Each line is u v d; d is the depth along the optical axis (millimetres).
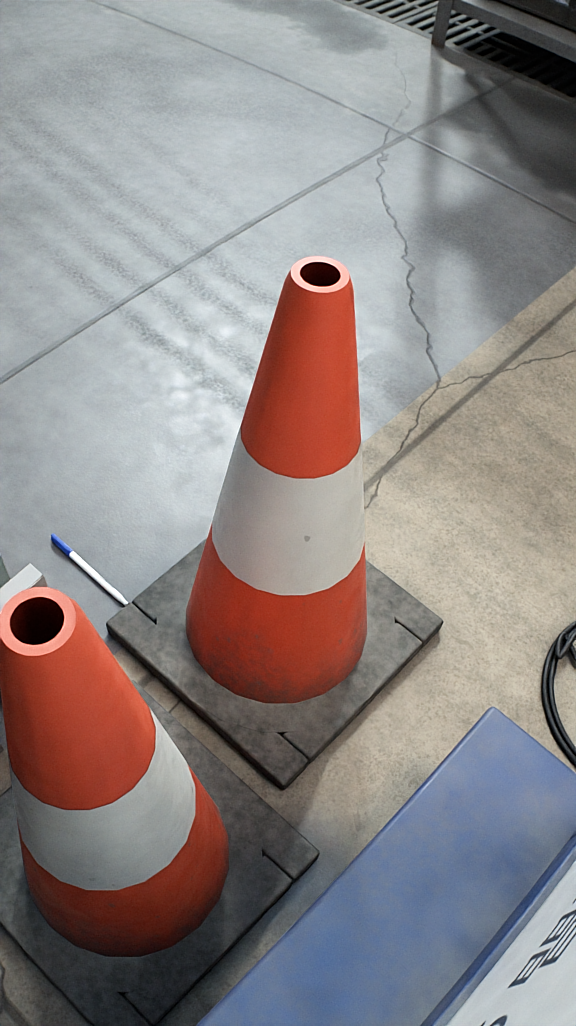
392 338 1224
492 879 693
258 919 823
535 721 934
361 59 1666
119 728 495
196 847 703
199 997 796
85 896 665
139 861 623
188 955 794
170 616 971
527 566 1033
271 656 852
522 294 1281
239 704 919
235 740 901
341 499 698
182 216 1367
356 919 678
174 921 755
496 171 1455
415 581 1021
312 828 877
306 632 824
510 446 1126
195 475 1096
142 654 949
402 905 683
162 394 1165
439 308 1259
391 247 1331
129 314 1246
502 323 1246
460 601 1008
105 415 1147
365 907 683
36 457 1112
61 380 1179
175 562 1032
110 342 1216
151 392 1167
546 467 1109
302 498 682
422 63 1665
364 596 879
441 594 1012
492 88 1619
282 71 1630
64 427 1137
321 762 912
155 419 1143
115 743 499
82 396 1164
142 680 957
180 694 933
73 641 418
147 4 1806
